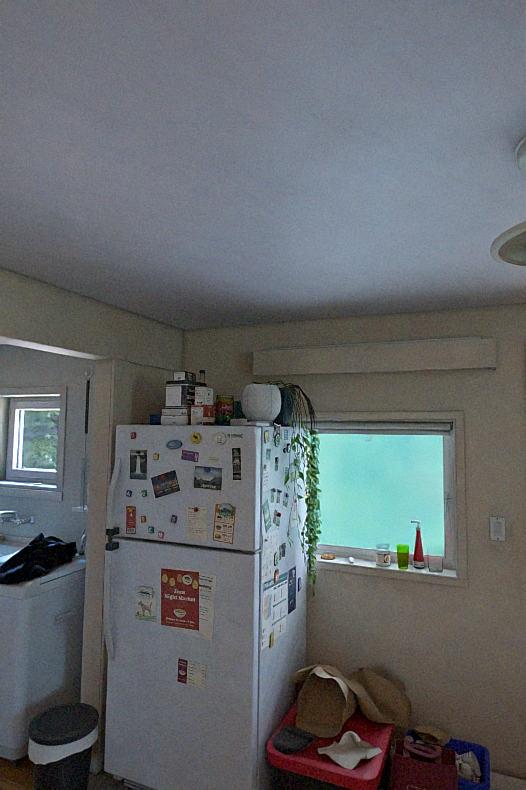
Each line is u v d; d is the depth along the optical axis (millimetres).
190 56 865
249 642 2100
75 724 2321
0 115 1036
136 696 2296
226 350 3141
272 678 2276
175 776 2186
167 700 2231
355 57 863
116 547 2384
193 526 2248
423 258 1865
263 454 2235
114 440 2640
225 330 3156
